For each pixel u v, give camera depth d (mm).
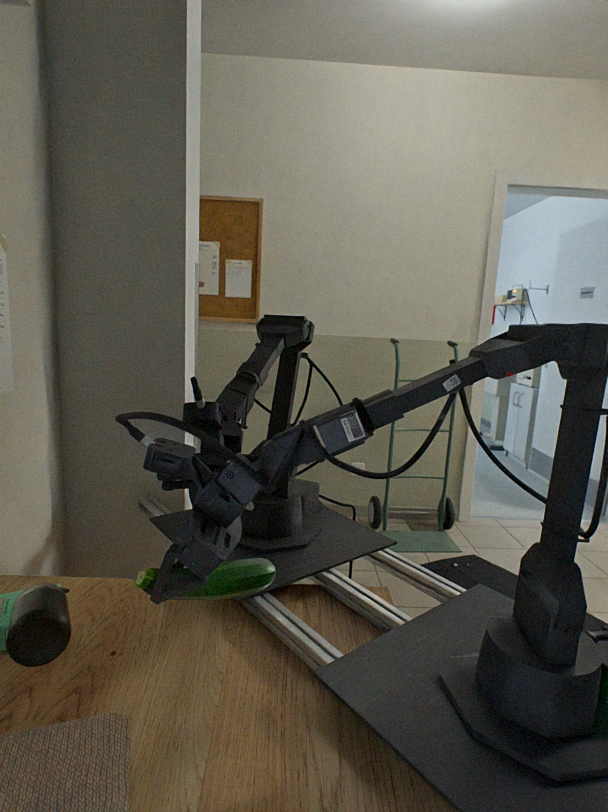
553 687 509
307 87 2644
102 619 749
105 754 516
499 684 542
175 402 1169
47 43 1027
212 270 2785
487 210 2781
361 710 550
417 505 3087
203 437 436
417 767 482
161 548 1234
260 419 2962
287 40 2445
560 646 520
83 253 1104
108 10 1019
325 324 2871
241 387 806
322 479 3040
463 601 783
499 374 484
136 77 1043
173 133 1064
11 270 937
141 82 1045
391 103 2669
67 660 657
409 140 2705
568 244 3830
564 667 518
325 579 857
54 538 1160
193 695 607
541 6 2098
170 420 434
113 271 1112
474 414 2978
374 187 2744
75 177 1075
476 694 571
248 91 2640
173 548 505
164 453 504
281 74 2630
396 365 2693
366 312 2865
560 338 459
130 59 1037
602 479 498
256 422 2965
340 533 1016
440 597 840
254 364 852
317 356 2904
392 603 832
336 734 560
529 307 5301
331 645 669
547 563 534
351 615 792
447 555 2622
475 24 2243
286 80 2635
